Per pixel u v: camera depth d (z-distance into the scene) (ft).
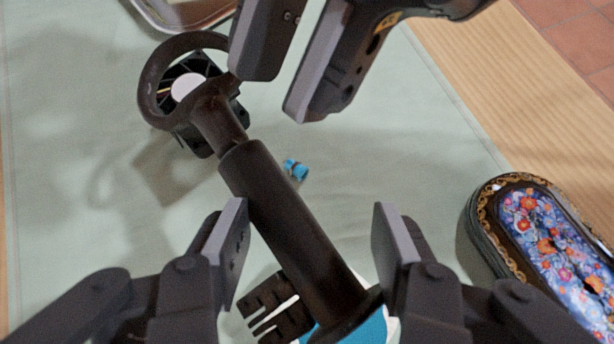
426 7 0.260
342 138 0.982
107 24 1.216
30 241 0.913
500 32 1.106
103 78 1.120
